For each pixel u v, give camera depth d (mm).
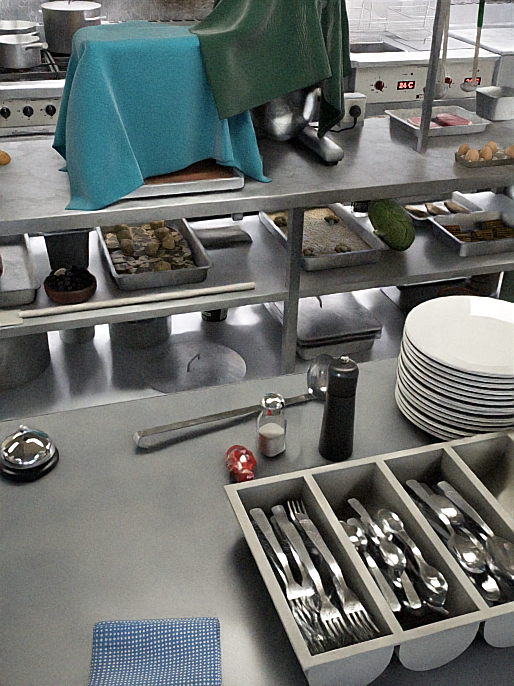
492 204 3256
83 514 1136
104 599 1006
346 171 2520
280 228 2914
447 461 1153
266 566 952
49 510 1141
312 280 2610
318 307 2993
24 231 2135
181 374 2733
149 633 929
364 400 1399
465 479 1112
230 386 1425
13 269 2615
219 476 1214
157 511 1145
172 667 898
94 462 1234
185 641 918
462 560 994
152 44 2115
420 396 1275
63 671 915
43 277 2574
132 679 885
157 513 1141
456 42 4377
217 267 2674
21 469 1192
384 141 2810
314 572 956
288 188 2371
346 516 1143
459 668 934
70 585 1024
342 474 1119
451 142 2821
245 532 1000
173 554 1075
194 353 2854
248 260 2729
